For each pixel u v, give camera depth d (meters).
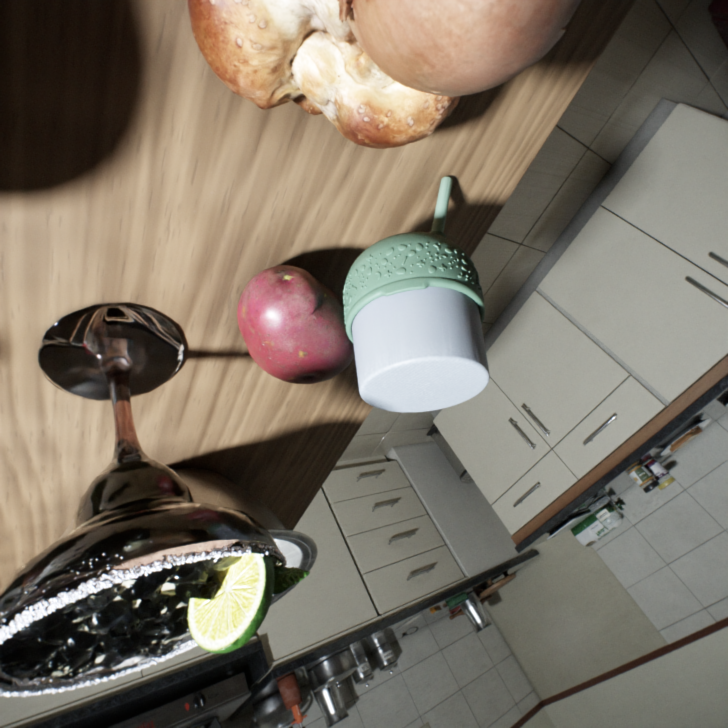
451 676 2.231
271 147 0.223
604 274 1.618
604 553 2.082
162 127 0.195
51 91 0.168
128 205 0.212
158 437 0.343
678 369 1.420
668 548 1.861
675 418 1.405
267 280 0.239
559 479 1.751
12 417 0.268
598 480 1.604
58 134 0.179
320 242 0.280
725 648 1.689
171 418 0.334
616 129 1.506
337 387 0.404
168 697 1.356
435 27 0.100
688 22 1.306
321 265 0.294
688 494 1.807
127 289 0.243
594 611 2.119
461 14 0.096
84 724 1.160
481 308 0.234
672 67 1.411
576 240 1.706
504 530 2.428
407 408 0.252
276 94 0.181
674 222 1.431
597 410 1.633
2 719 1.068
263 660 1.411
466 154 0.281
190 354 0.298
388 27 0.105
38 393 0.265
